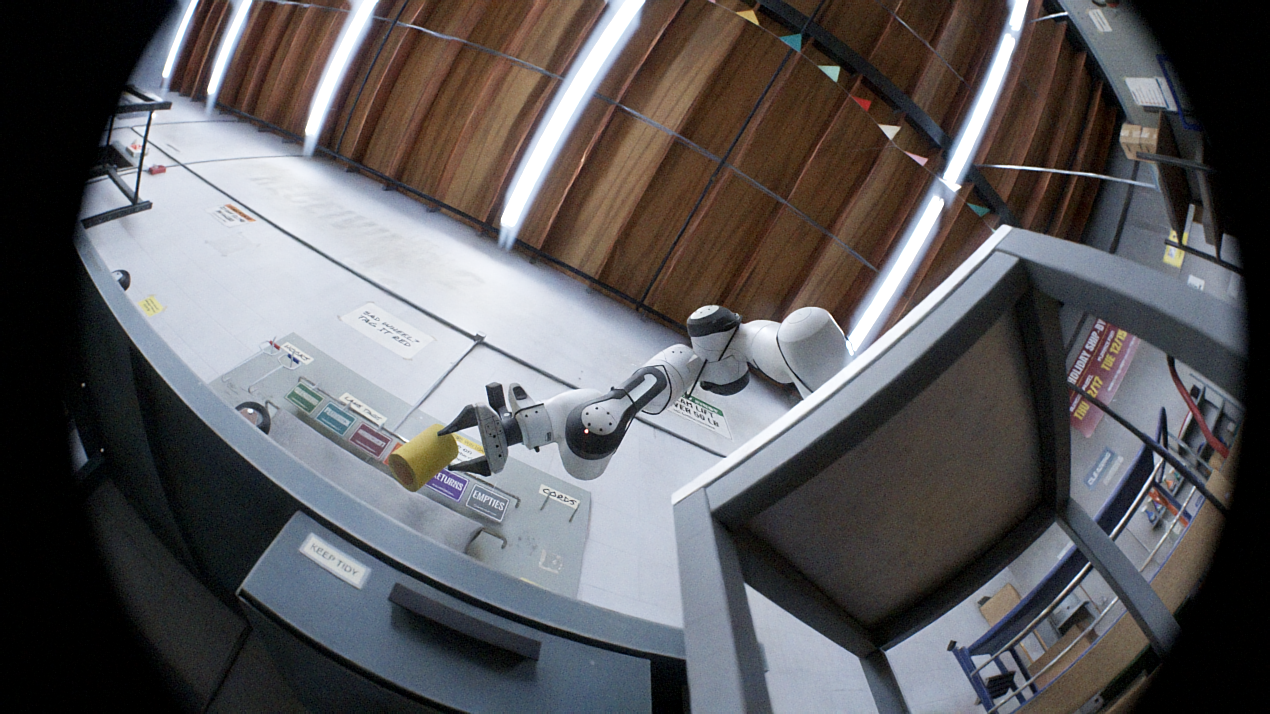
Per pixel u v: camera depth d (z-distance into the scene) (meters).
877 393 0.264
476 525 1.073
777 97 3.239
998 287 0.235
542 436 0.747
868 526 0.359
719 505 0.297
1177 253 2.008
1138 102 0.820
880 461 0.327
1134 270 0.128
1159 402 2.124
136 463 0.341
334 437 1.057
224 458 0.318
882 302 3.696
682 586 0.254
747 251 4.035
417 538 0.343
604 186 3.777
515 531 1.208
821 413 0.292
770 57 3.291
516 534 1.200
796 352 0.626
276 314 1.289
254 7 2.214
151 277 0.804
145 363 0.220
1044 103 2.986
